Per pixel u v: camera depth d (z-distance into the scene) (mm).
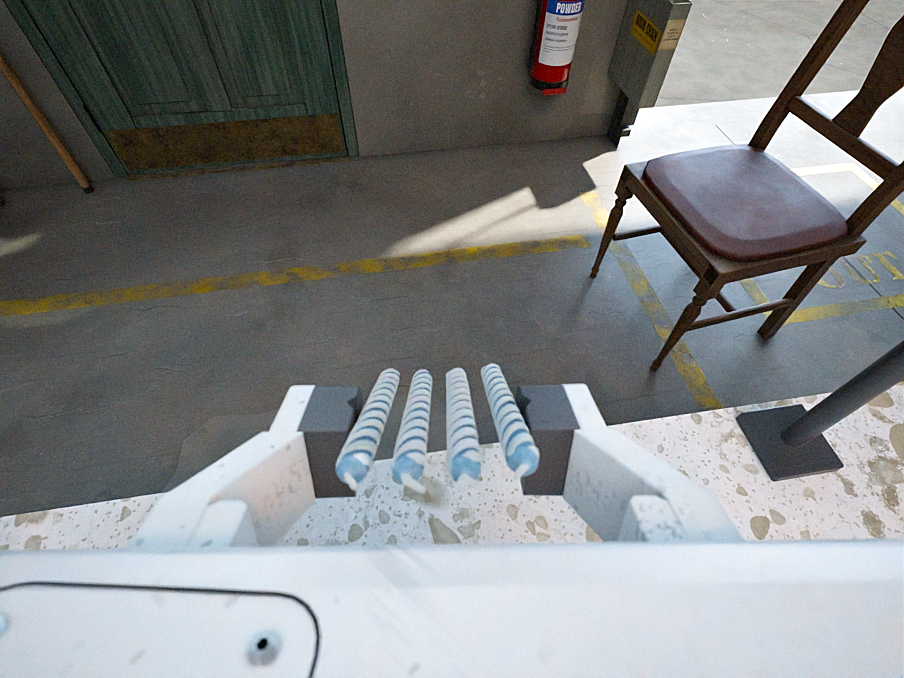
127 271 1617
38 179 1872
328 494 95
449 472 74
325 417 90
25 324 1474
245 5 1548
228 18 1568
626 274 1643
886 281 1644
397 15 1644
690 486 74
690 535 66
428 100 1903
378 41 1698
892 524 367
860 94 1070
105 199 1845
